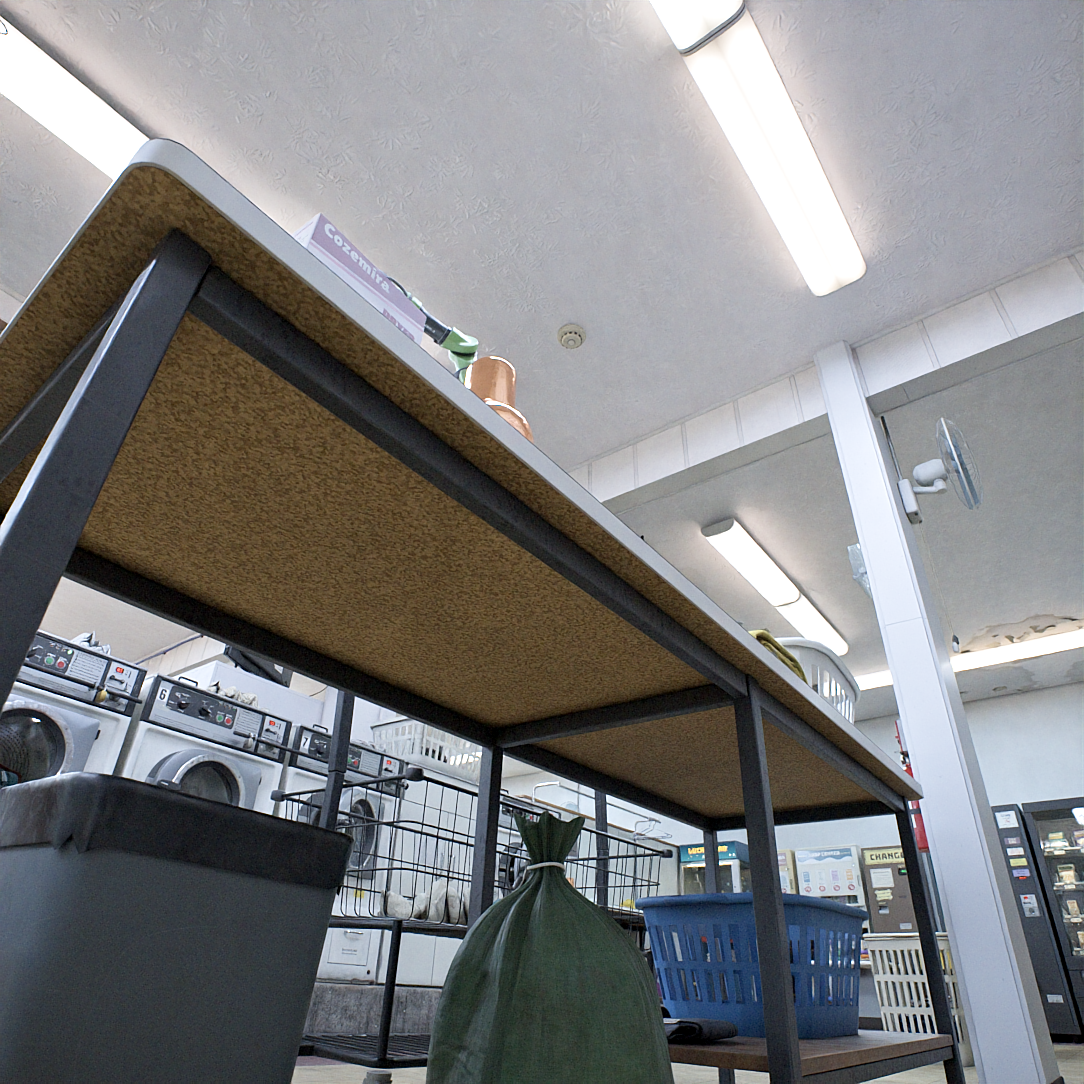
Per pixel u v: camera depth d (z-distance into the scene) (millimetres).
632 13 2203
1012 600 5455
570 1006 831
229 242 578
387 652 1296
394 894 1864
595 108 2466
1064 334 2775
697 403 3702
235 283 606
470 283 3141
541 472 828
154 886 695
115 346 490
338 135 2595
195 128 2590
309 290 617
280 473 849
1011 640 6006
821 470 4243
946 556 4969
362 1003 2866
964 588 5337
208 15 2261
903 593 2568
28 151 2684
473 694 1458
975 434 3890
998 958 1916
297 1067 2232
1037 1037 1829
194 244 574
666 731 1598
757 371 3485
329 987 2777
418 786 3652
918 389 3088
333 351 678
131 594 1066
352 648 1290
